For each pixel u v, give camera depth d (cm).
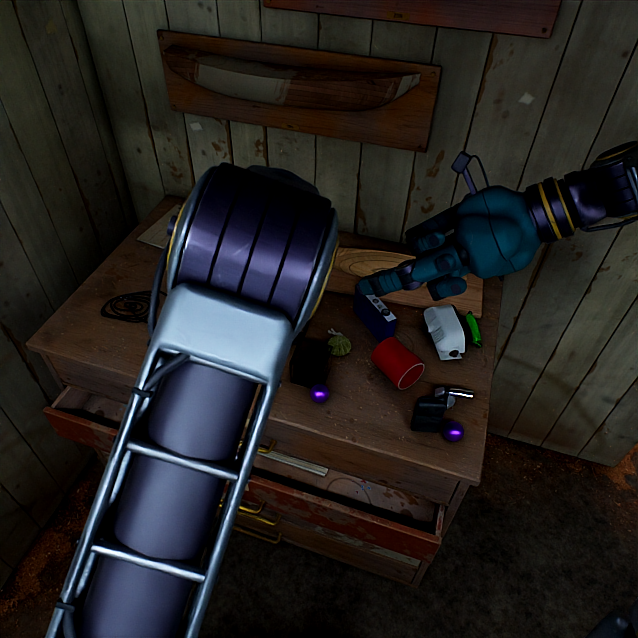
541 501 190.3
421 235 71.3
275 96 130.0
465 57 118.2
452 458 108.3
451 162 136.5
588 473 198.1
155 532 33.1
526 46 112.8
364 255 144.6
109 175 170.8
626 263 139.7
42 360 161.1
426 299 139.3
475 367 125.2
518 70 116.5
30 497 171.1
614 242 136.8
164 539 33.2
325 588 169.4
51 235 152.1
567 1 105.1
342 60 125.9
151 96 152.9
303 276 33.5
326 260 34.5
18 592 168.1
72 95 147.1
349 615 163.9
